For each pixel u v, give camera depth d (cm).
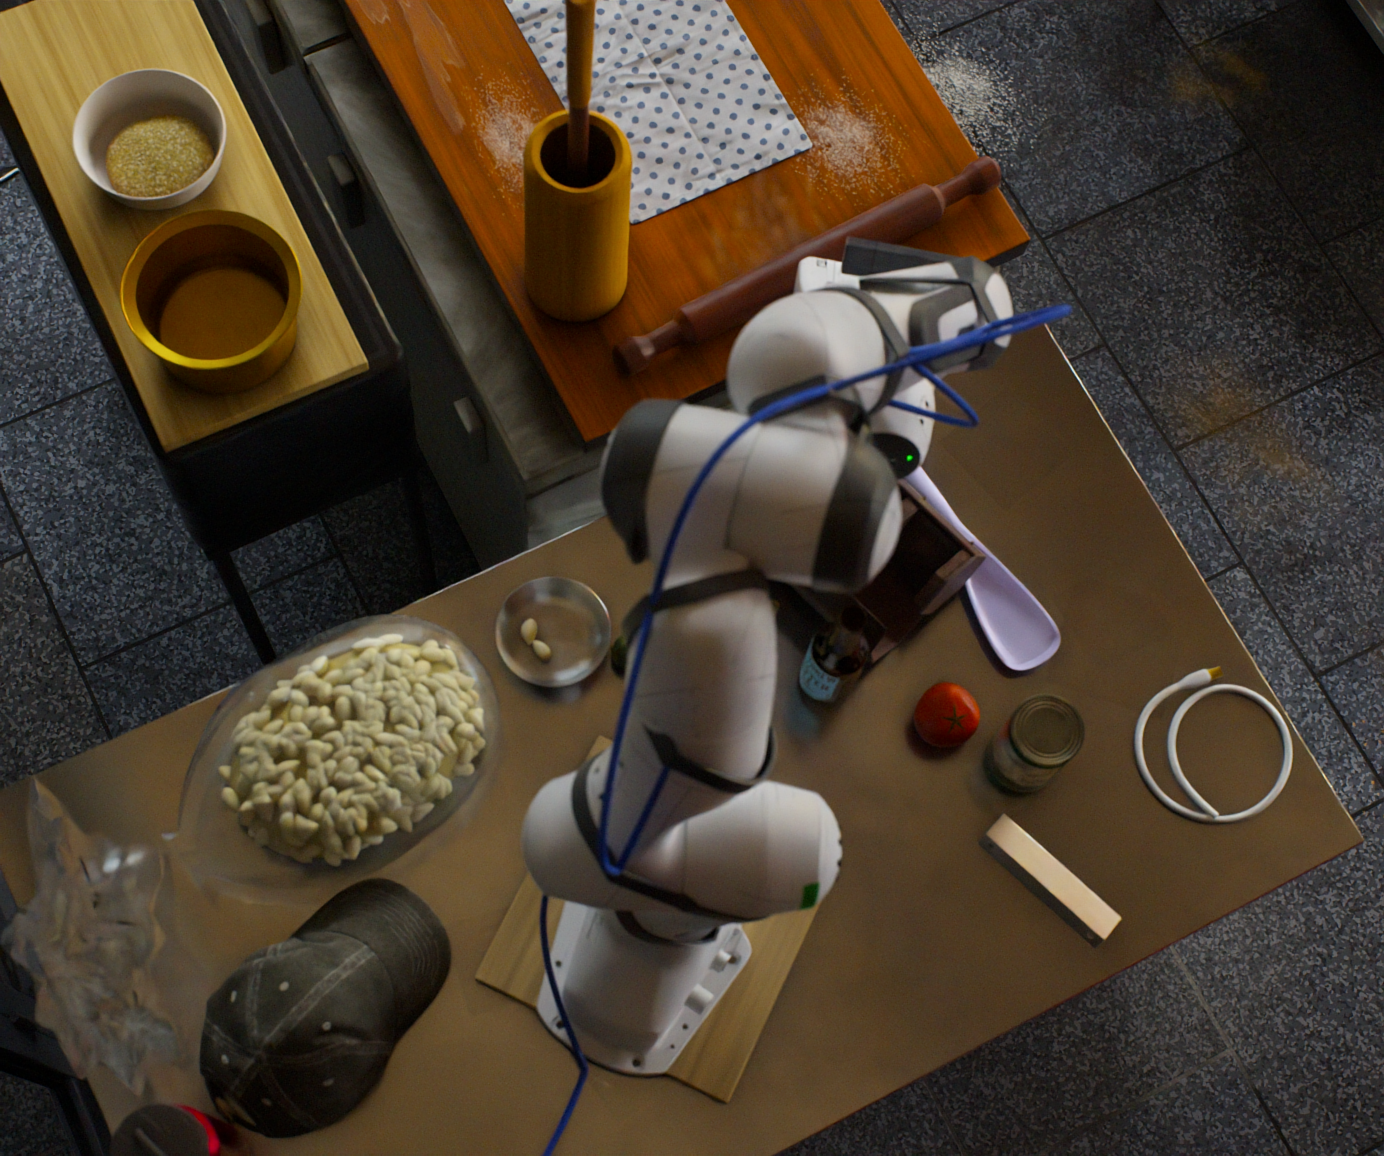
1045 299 310.3
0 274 302.1
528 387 217.7
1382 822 286.1
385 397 209.0
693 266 215.8
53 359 298.1
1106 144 319.9
